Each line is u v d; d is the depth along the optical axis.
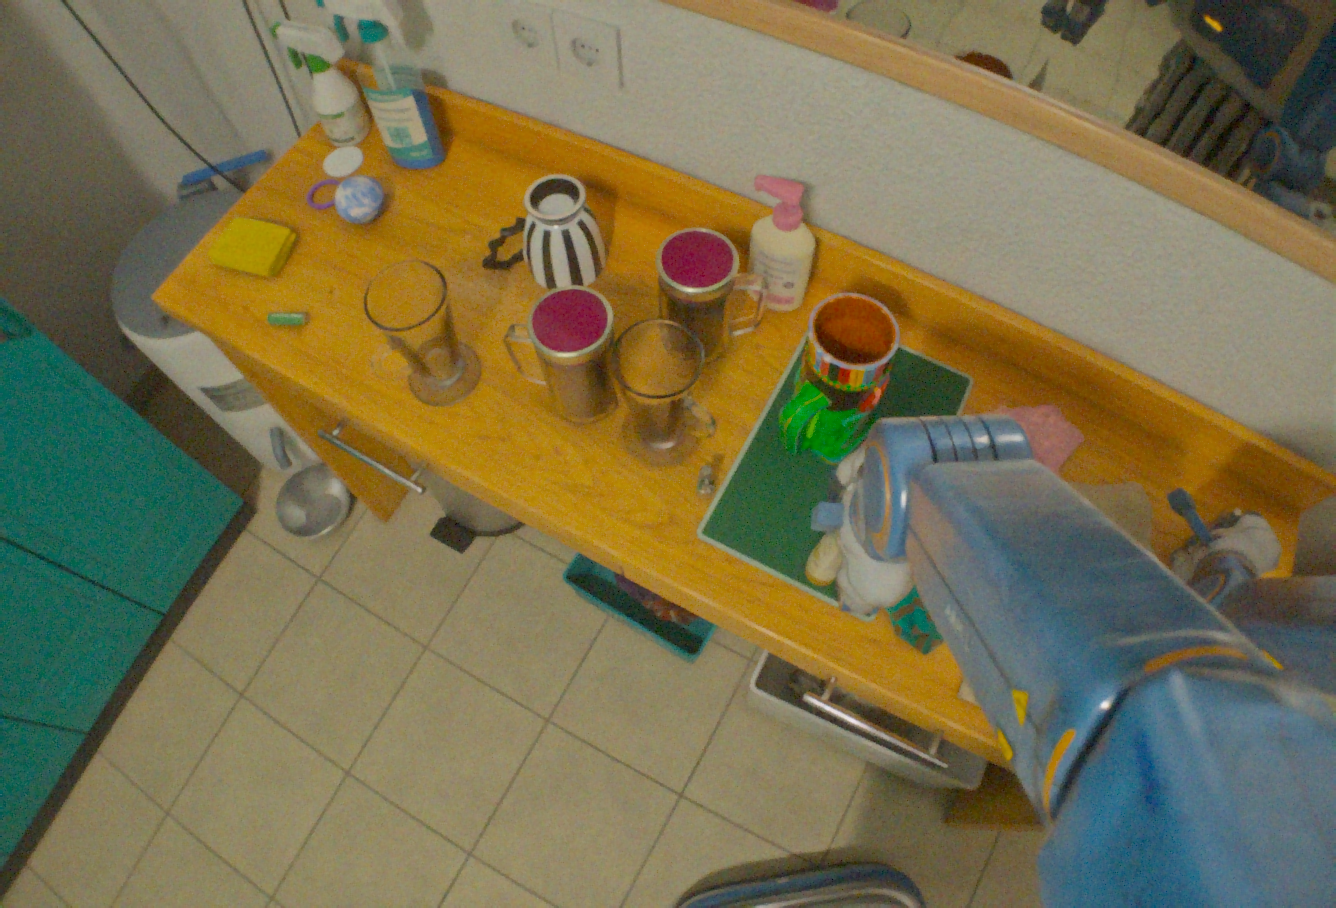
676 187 0.896
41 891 1.328
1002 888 1.367
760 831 1.425
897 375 0.854
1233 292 0.655
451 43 0.911
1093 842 0.158
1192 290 0.682
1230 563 0.582
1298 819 0.132
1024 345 0.823
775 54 0.712
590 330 0.707
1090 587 0.214
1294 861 0.124
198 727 1.491
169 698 1.514
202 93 1.326
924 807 1.438
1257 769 0.140
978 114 0.656
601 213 0.956
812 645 0.734
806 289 0.907
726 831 1.425
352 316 0.895
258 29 1.066
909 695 0.713
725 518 0.785
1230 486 0.800
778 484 0.800
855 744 1.342
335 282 0.916
